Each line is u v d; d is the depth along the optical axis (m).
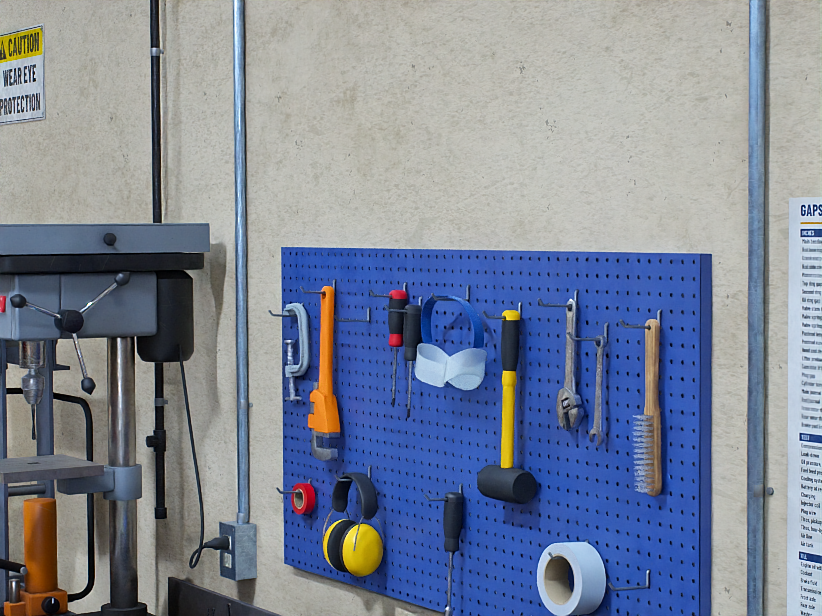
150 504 4.355
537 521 3.052
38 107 4.849
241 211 3.899
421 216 3.355
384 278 3.422
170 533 4.270
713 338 2.719
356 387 3.517
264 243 3.851
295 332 3.706
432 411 3.302
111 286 3.789
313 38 3.657
